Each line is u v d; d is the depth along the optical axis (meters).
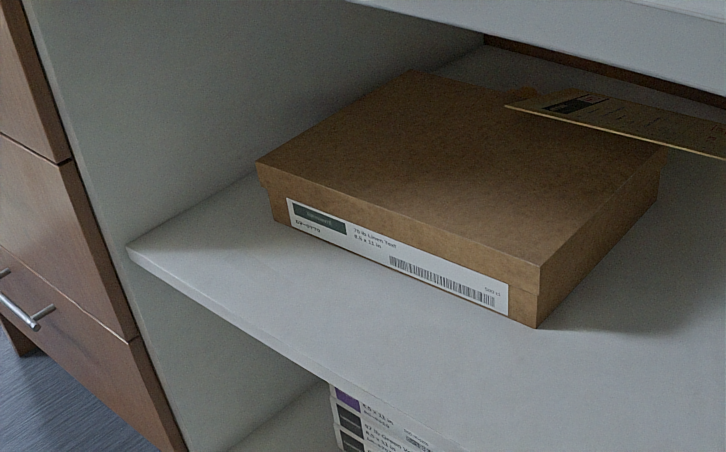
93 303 0.907
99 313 0.912
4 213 0.977
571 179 0.712
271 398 1.090
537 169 0.729
